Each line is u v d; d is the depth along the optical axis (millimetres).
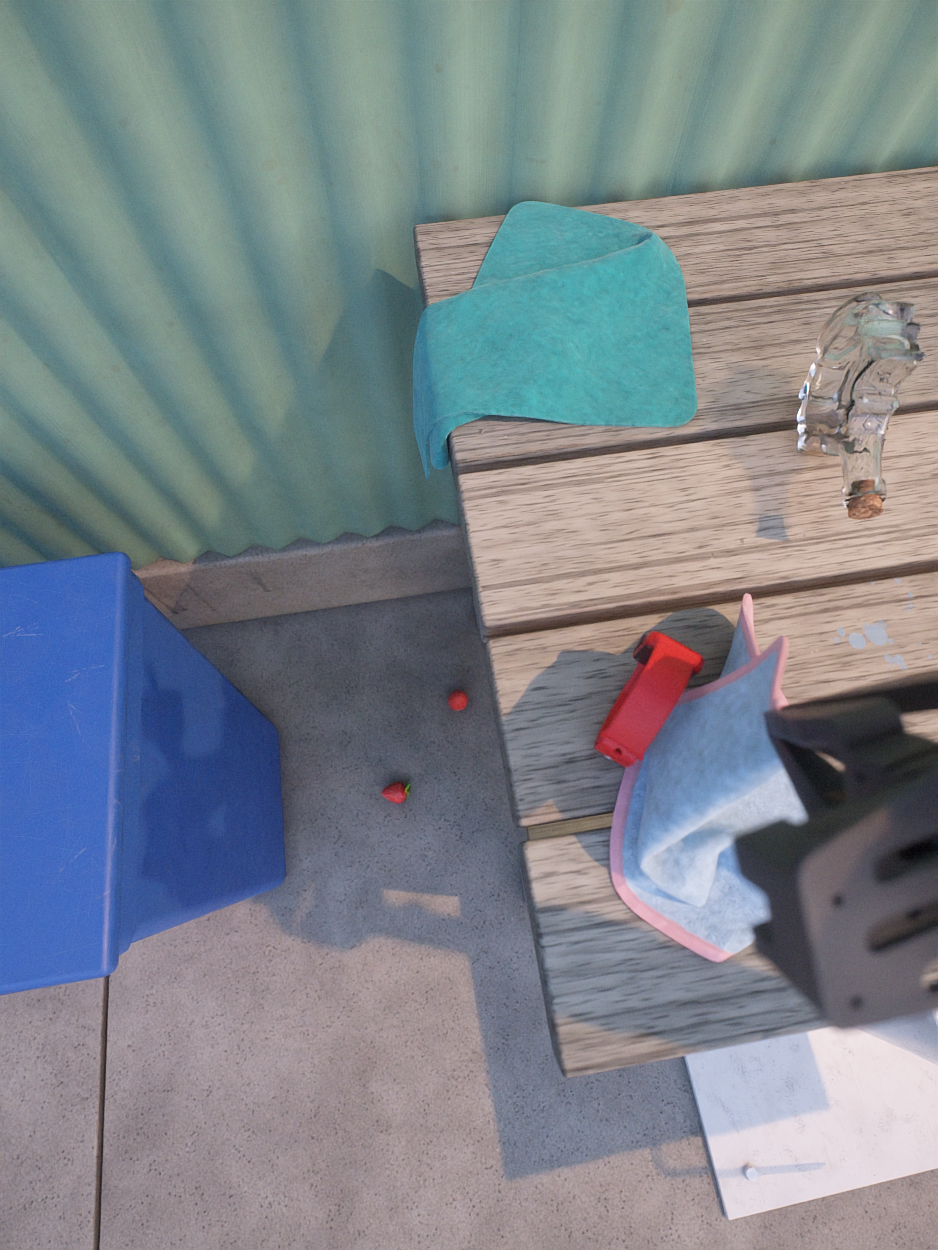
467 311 479
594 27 447
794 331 488
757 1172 934
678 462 447
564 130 501
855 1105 970
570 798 366
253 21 411
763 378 473
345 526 1029
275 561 1044
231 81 431
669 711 314
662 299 496
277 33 421
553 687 390
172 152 472
